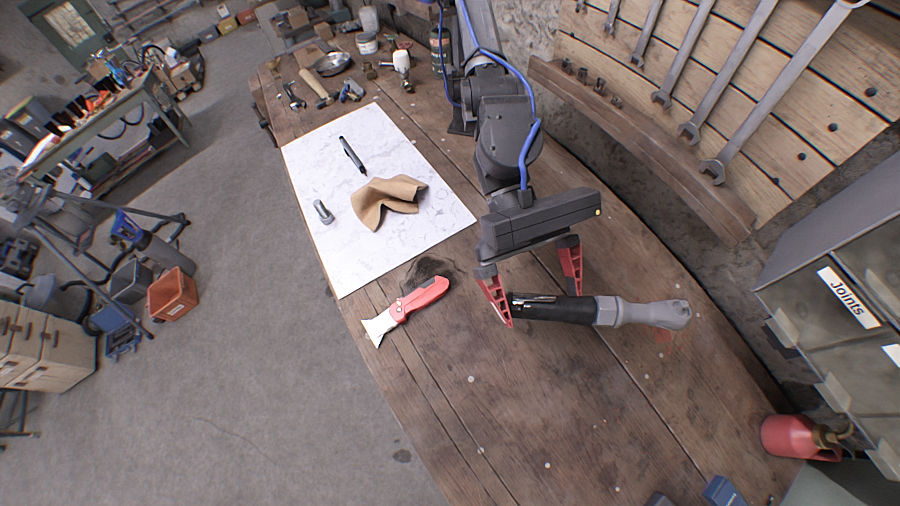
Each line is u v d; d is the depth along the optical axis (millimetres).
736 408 382
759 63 227
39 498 816
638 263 549
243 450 1098
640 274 537
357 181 691
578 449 396
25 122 2642
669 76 340
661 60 344
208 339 1387
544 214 264
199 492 970
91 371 1203
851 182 208
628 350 468
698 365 435
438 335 510
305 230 1711
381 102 856
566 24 454
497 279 329
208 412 1183
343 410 1211
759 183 296
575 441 403
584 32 433
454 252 588
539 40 600
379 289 559
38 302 1118
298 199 679
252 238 1711
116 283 1447
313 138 790
